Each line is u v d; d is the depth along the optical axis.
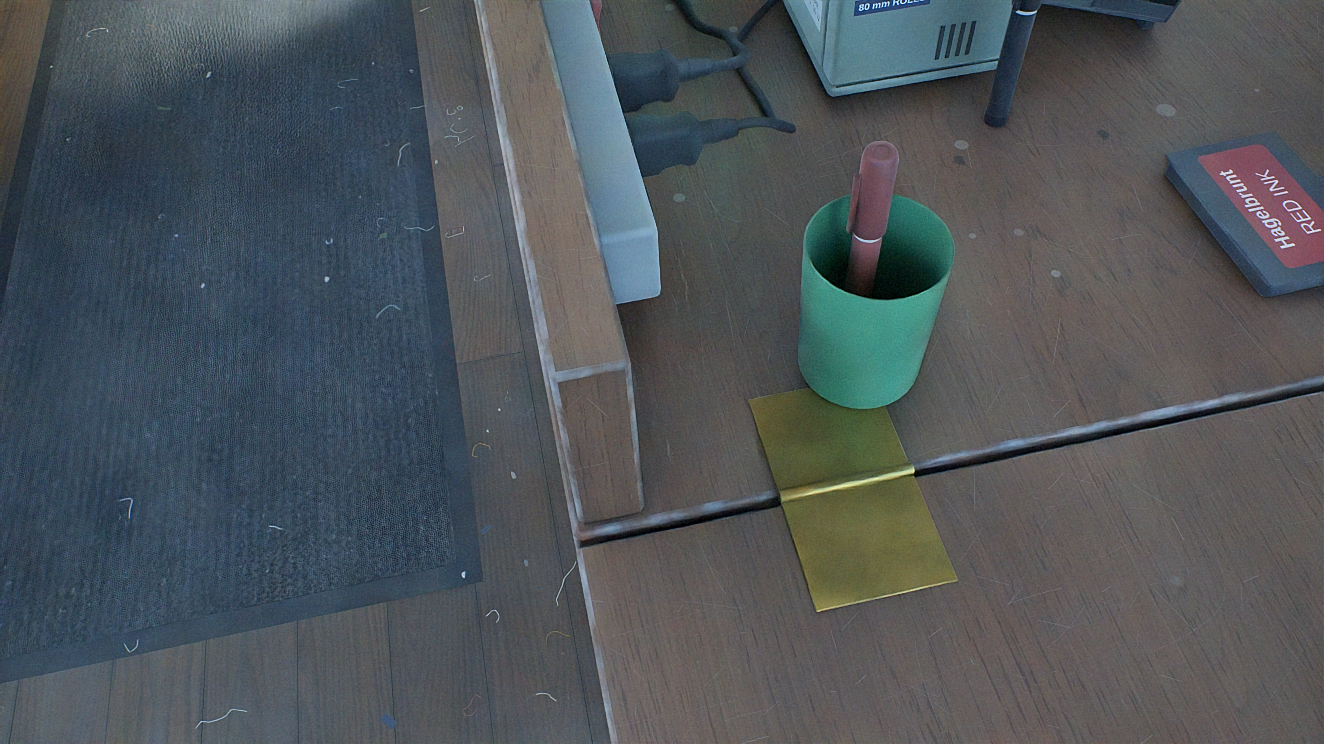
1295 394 0.576
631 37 0.772
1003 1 0.682
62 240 1.959
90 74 2.253
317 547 1.560
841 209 0.539
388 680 1.441
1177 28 0.758
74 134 2.138
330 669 1.453
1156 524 0.524
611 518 0.536
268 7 2.378
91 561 1.559
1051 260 0.630
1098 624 0.494
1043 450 0.554
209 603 1.512
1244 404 0.573
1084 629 0.493
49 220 1.991
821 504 0.534
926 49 0.699
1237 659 0.482
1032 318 0.604
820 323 0.526
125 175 2.059
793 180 0.678
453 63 2.243
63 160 2.092
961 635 0.493
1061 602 0.501
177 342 1.803
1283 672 0.477
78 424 1.708
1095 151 0.684
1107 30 0.759
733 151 0.696
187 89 2.212
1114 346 0.590
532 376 1.742
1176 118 0.701
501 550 1.553
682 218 0.660
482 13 0.588
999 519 0.528
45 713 1.429
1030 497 0.535
